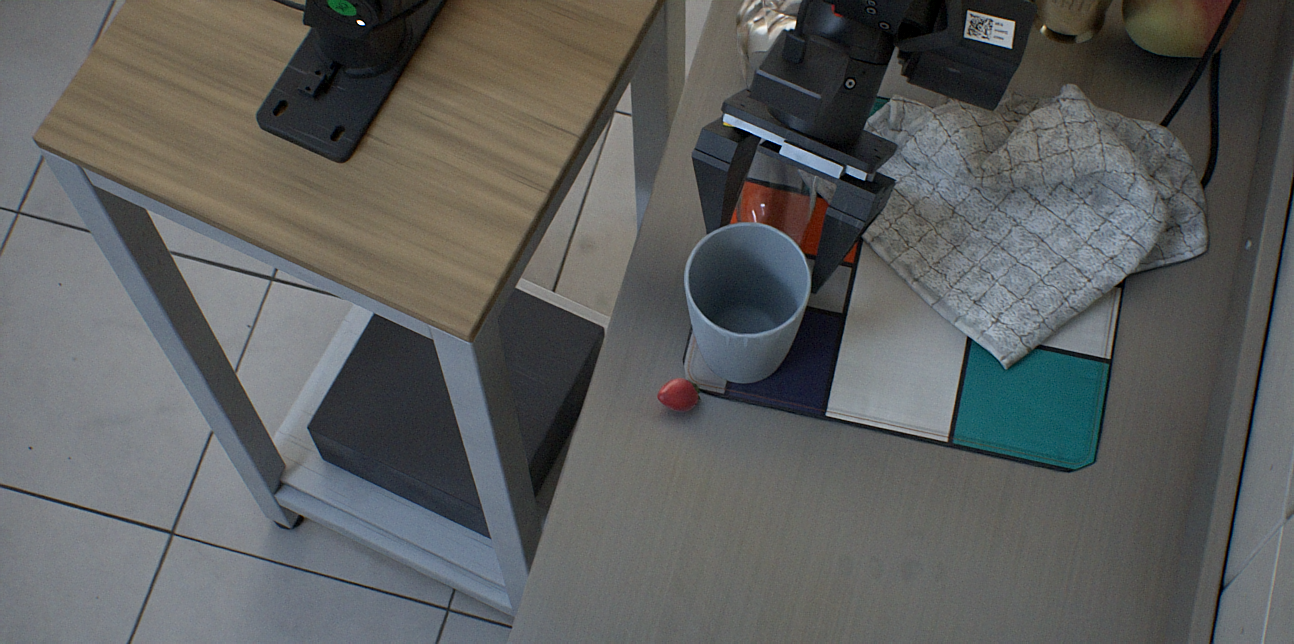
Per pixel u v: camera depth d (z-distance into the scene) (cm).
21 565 228.1
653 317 139.5
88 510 230.8
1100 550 132.6
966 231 140.9
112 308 240.6
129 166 144.9
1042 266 137.7
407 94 147.0
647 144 174.8
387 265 141.6
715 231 129.5
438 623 225.1
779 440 135.8
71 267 242.8
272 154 145.2
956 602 131.3
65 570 227.8
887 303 139.5
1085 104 139.2
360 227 142.8
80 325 239.8
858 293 139.8
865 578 132.0
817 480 134.7
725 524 133.5
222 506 230.7
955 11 118.9
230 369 190.6
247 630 224.9
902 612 131.1
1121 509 133.7
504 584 211.4
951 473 134.8
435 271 141.4
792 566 132.4
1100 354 137.8
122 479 232.1
